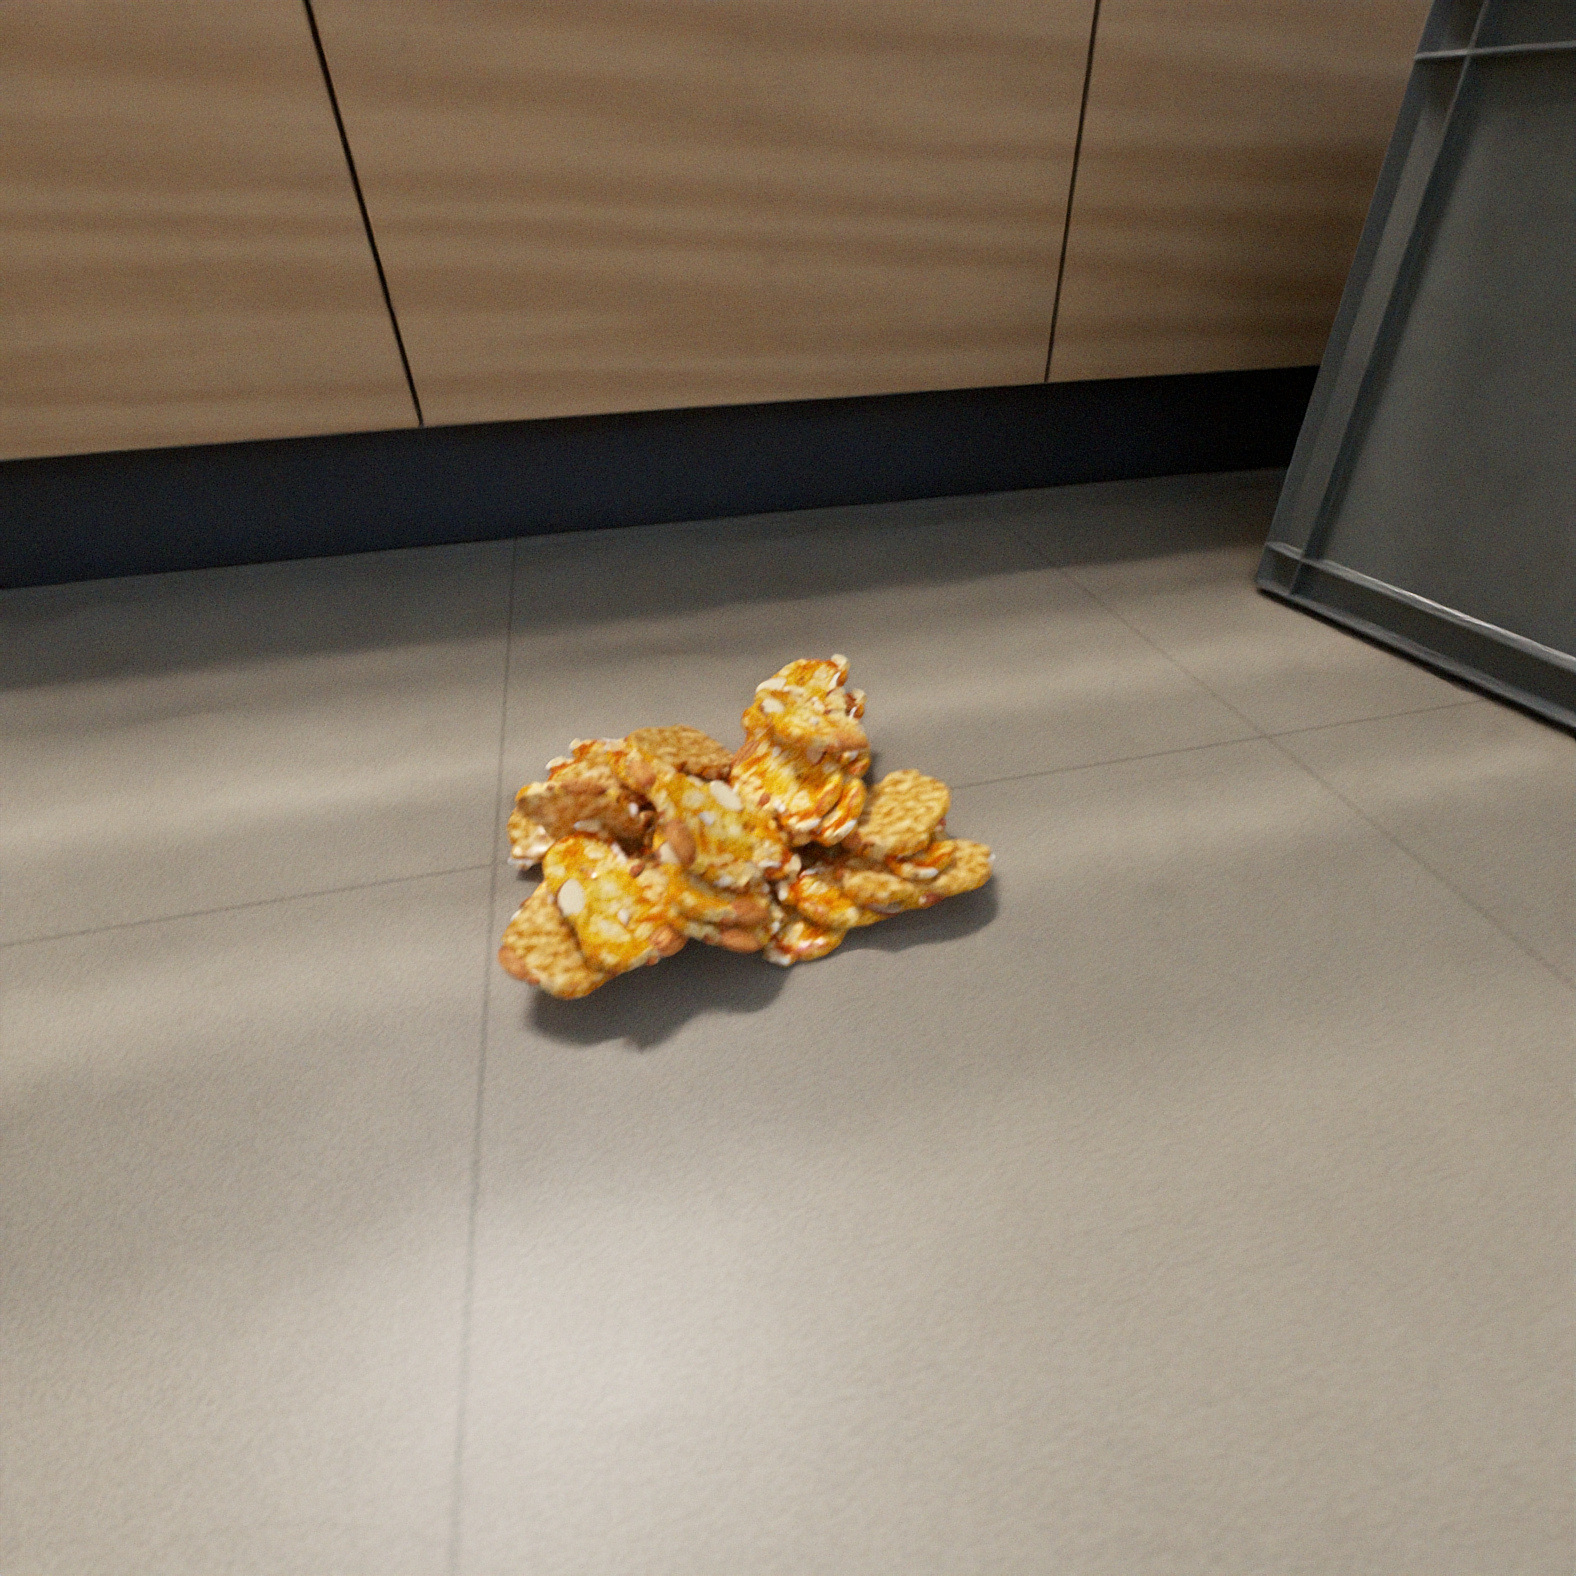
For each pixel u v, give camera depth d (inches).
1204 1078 14.27
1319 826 19.50
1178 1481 9.94
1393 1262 11.87
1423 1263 11.85
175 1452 10.26
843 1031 15.13
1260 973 16.06
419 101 24.44
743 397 31.43
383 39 23.49
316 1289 11.76
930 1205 12.62
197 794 20.96
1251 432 40.03
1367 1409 10.48
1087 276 31.85
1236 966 16.21
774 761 18.19
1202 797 20.42
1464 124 20.81
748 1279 11.82
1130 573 31.15
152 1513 9.79
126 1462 10.18
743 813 16.62
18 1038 15.17
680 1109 13.93
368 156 24.88
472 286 27.39
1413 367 23.45
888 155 28.04
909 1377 10.84
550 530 34.82
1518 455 21.83
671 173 26.91
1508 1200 12.54
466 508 33.53
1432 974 15.99
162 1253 12.16
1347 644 26.59
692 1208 12.62
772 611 28.87
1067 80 28.00
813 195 28.20
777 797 17.52
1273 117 30.15
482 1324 11.39
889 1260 12.00
